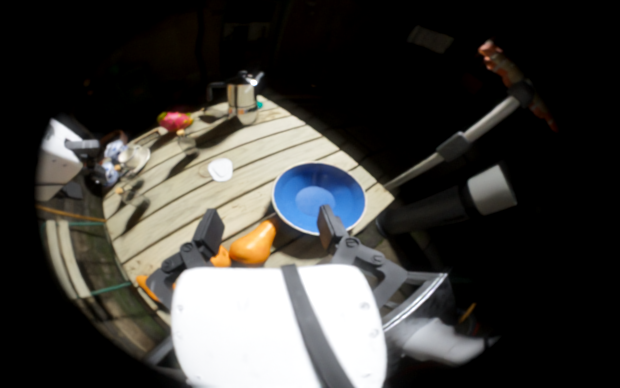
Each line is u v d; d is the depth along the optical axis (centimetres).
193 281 5.4
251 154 37.4
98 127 64.2
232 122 40.1
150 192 27.1
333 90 223.7
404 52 203.8
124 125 105.2
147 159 28.8
